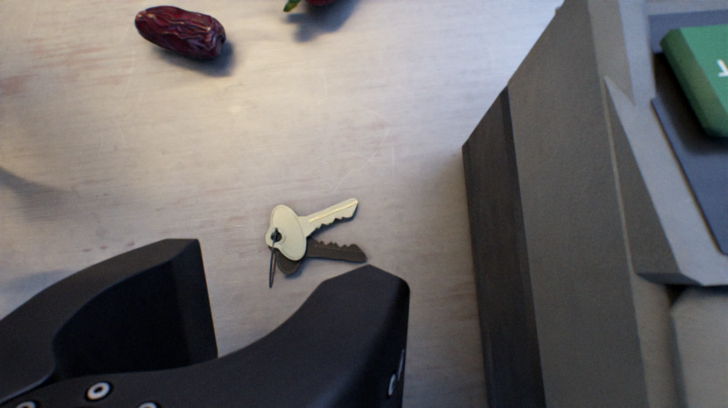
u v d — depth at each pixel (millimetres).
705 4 99
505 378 176
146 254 146
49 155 240
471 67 242
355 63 244
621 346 90
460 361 220
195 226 232
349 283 133
